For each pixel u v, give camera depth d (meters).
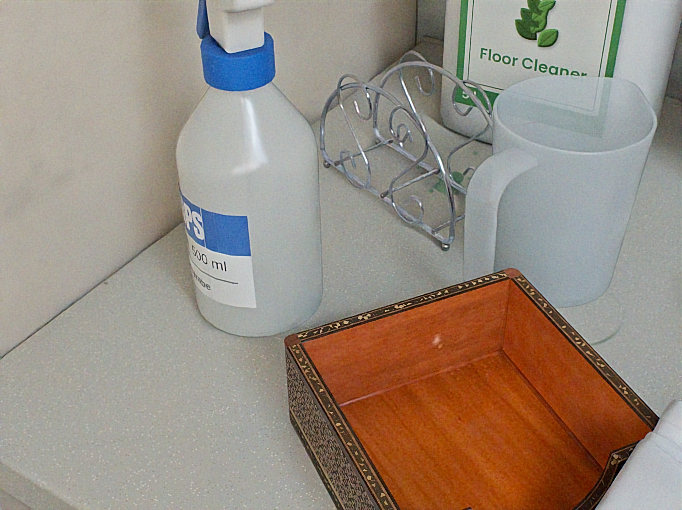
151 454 0.532
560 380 0.530
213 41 0.522
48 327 0.619
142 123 0.659
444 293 0.543
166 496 0.509
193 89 0.695
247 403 0.562
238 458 0.529
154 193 0.696
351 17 0.852
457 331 0.561
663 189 0.736
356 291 0.643
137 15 0.620
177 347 0.602
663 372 0.577
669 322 0.613
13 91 0.554
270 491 0.510
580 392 0.513
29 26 0.548
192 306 0.634
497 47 0.735
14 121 0.562
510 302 0.561
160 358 0.594
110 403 0.564
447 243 0.670
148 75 0.648
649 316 0.618
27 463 0.528
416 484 0.508
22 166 0.579
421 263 0.667
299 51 0.798
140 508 0.503
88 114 0.612
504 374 0.573
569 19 0.693
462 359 0.578
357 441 0.456
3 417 0.556
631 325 0.612
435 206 0.723
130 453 0.533
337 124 0.825
